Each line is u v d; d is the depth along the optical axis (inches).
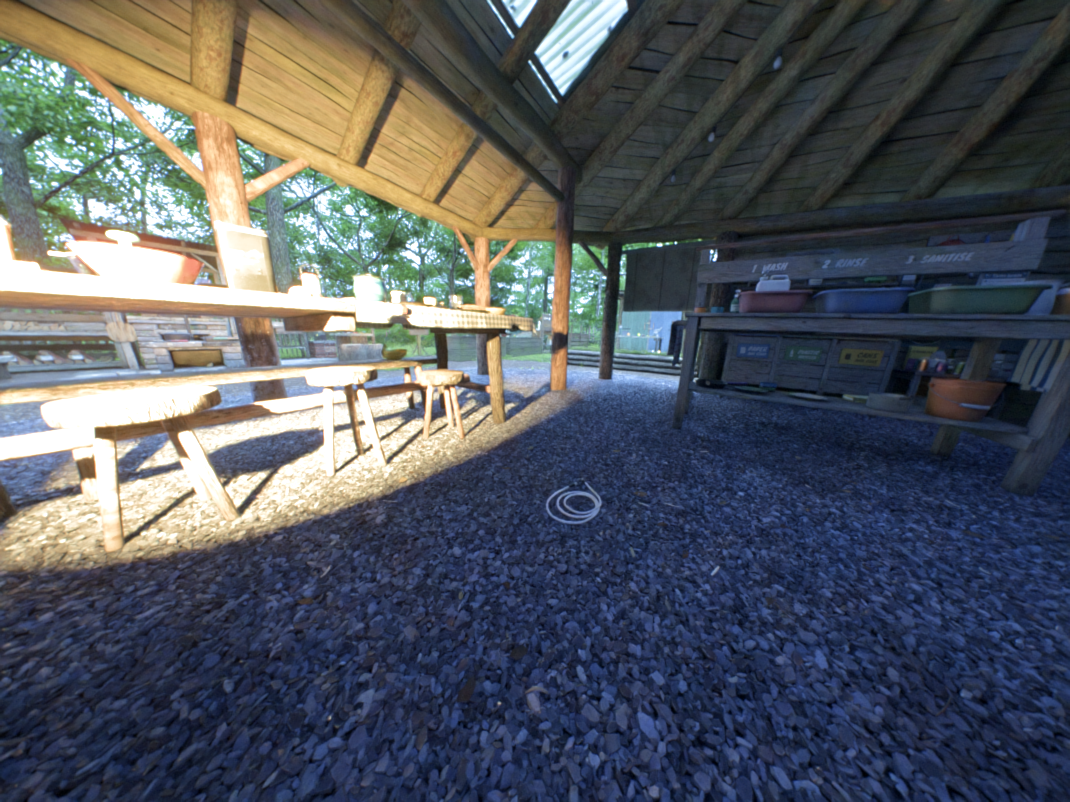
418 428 68.53
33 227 234.74
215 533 29.48
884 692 16.85
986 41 54.39
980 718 15.28
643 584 26.09
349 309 37.16
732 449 60.75
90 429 28.36
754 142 89.43
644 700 16.96
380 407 87.22
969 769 13.26
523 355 320.66
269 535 29.98
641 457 55.66
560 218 106.33
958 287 41.82
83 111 249.69
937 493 42.07
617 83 79.73
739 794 12.88
